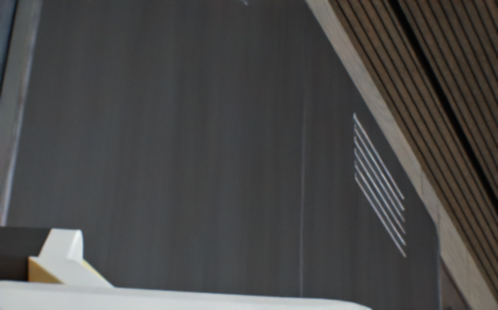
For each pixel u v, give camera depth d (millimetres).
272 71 1402
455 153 1980
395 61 1822
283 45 1453
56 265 223
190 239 1124
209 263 1150
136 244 1030
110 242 991
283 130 1396
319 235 1433
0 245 231
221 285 1164
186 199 1134
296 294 1332
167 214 1093
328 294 1421
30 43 939
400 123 1928
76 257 237
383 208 1676
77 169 967
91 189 981
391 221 1698
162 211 1085
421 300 1762
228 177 1230
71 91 983
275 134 1371
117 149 1033
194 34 1225
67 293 189
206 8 1266
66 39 992
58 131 953
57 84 965
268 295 1262
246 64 1335
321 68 1563
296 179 1402
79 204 959
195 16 1236
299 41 1507
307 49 1528
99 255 971
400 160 1899
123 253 1007
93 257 962
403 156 1919
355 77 1773
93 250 964
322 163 1493
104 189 1000
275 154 1359
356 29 1774
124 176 1035
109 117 1032
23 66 929
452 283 2077
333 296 1435
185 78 1185
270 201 1318
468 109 1900
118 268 994
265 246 1280
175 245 1095
